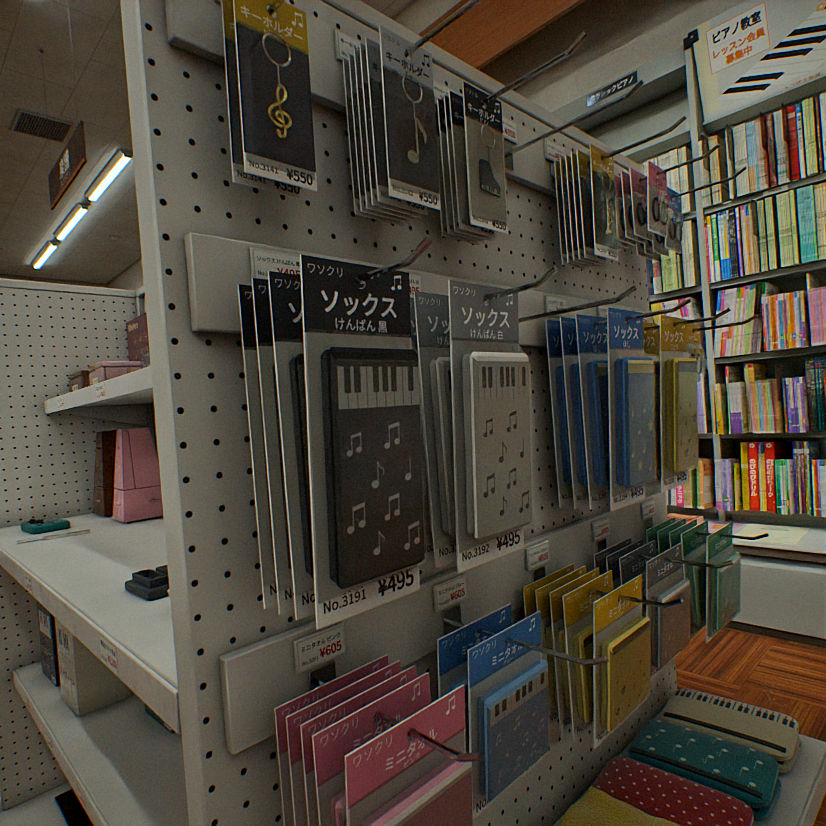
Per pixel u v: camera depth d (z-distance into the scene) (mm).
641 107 2949
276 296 371
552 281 752
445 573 568
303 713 399
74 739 990
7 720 1306
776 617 2149
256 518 434
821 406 2280
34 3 3407
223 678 403
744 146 2414
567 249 710
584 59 3186
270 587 403
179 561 397
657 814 646
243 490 427
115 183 5926
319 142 493
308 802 379
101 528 1194
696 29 2528
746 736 776
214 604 407
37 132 4823
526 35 3047
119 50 3882
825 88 2325
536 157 717
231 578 417
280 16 407
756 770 704
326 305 351
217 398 416
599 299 843
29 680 1249
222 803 405
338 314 358
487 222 549
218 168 426
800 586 2086
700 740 768
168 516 407
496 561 620
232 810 409
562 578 650
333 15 511
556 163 717
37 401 1377
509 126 671
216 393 416
